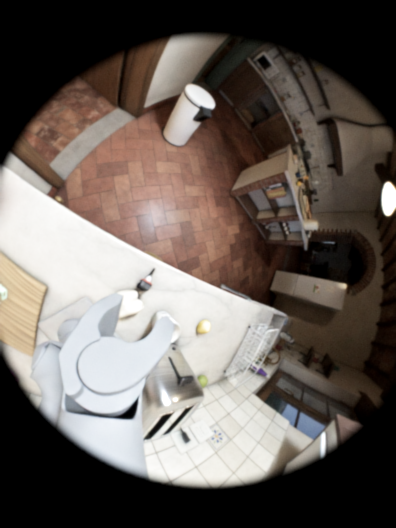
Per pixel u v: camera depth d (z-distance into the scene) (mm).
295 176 1008
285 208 1530
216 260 1582
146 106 586
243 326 580
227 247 1682
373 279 1357
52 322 112
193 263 1365
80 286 164
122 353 64
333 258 7215
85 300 163
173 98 722
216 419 276
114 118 519
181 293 321
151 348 84
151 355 77
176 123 689
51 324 110
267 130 1521
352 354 1122
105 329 95
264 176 1136
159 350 86
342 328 1568
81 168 522
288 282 2581
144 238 994
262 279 2567
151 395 124
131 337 239
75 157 455
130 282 234
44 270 112
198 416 275
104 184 686
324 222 2876
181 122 674
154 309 276
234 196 1588
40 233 100
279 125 1310
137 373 57
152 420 95
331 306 1630
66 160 413
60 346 81
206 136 1177
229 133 1409
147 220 984
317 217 3124
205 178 1292
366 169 1036
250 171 1450
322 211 2985
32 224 85
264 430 219
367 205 1627
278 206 1614
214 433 203
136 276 241
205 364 437
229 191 1569
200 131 1108
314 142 1447
